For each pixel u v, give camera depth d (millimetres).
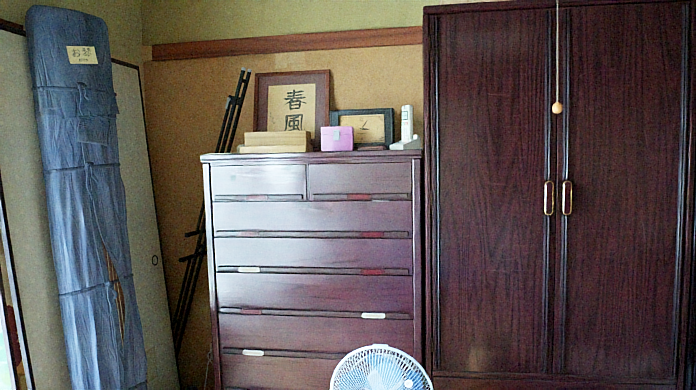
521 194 1573
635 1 1461
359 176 1810
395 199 1796
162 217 2428
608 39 1487
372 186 1806
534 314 1600
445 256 1631
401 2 2146
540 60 1526
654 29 1463
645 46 1472
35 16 1536
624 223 1528
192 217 2401
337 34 2183
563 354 1587
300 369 1918
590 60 1502
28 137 1553
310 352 1892
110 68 1718
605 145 1517
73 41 1596
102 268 1612
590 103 1513
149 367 2103
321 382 1908
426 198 1621
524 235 1583
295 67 2249
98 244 1610
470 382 1655
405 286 1819
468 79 1567
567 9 1494
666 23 1456
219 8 2284
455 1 1594
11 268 1440
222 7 2281
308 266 1874
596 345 1576
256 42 2247
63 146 1564
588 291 1565
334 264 1856
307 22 2222
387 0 2155
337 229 1842
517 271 1597
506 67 1545
